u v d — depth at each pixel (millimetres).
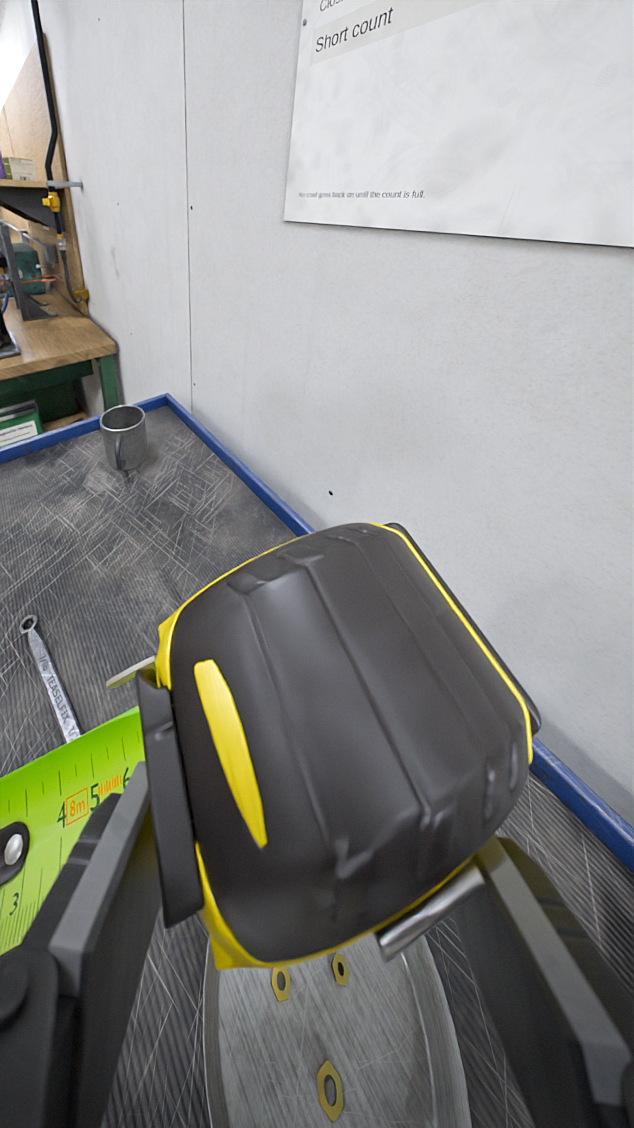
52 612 410
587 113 227
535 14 235
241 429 686
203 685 67
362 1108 182
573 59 226
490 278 293
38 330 1339
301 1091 186
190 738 66
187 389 853
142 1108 187
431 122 299
